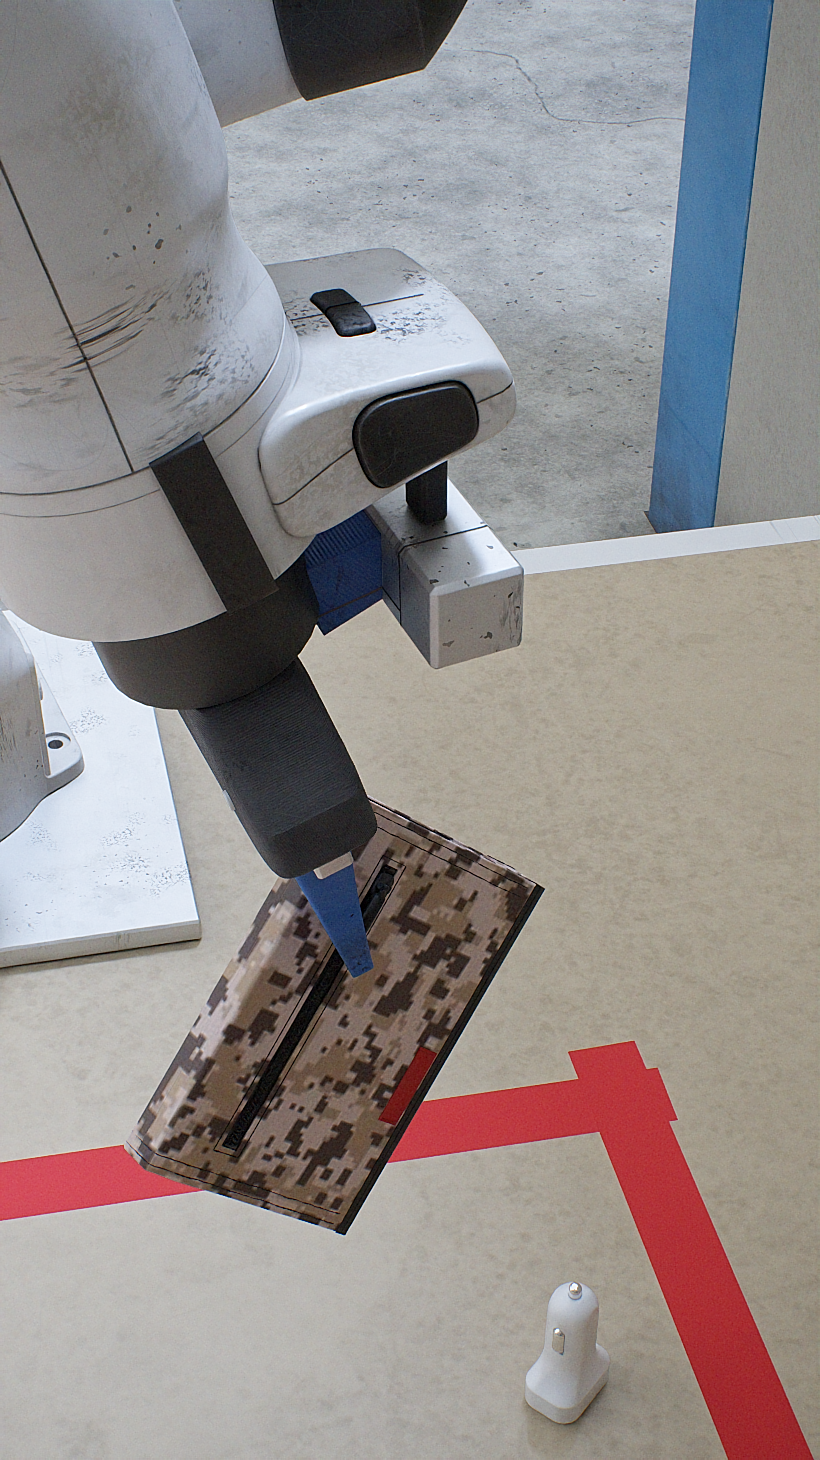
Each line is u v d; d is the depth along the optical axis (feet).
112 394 1.497
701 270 8.833
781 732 4.160
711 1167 3.322
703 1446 2.943
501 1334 3.081
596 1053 3.503
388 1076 2.191
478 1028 3.546
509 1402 2.994
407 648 4.361
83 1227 3.222
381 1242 3.205
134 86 1.385
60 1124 3.377
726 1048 3.516
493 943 2.212
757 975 3.647
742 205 8.301
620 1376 3.028
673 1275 3.162
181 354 1.509
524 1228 3.228
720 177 8.484
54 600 1.626
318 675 4.288
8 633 3.799
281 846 1.751
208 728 1.757
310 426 1.597
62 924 3.661
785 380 8.124
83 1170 3.306
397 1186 3.288
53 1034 3.526
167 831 3.849
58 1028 3.537
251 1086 2.089
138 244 1.430
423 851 2.112
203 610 1.627
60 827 3.855
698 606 4.485
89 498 1.539
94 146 1.378
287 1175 2.158
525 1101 3.422
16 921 3.666
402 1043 2.186
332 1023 2.121
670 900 3.789
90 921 3.667
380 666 4.313
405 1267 3.171
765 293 8.198
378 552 1.793
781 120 7.822
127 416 1.508
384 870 2.091
